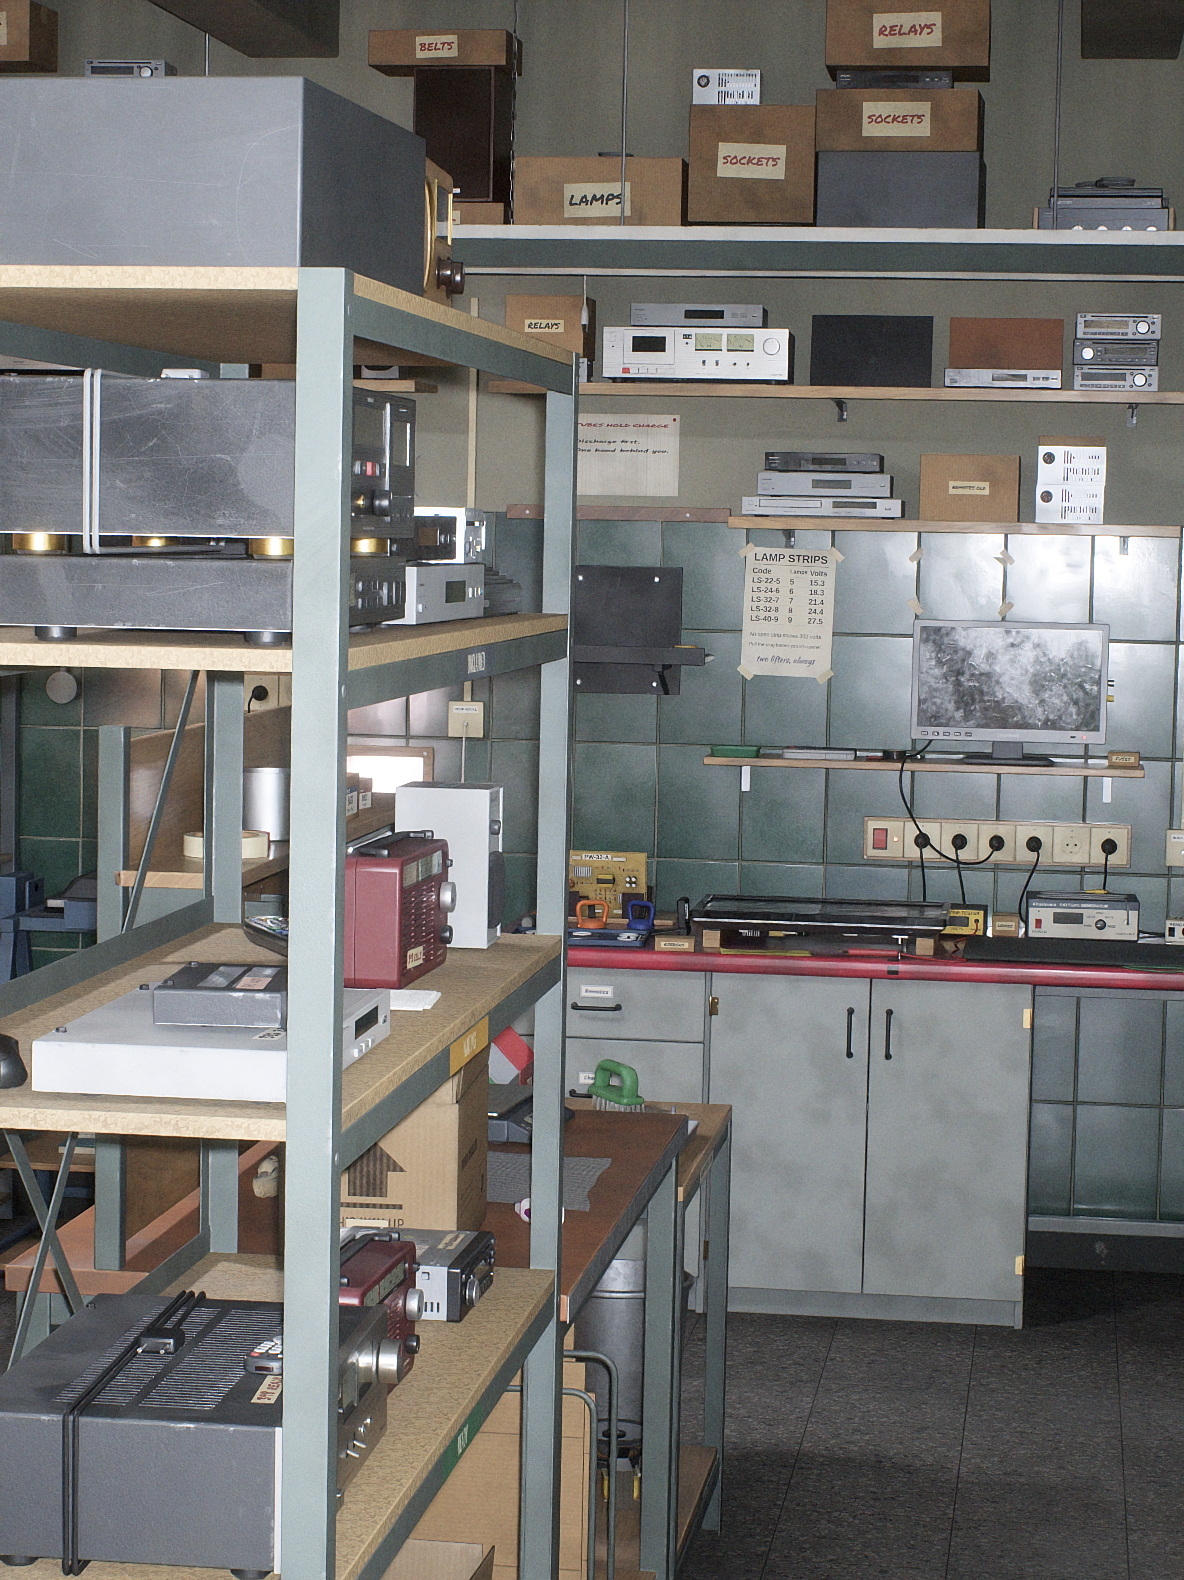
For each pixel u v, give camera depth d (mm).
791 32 7851
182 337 3187
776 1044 7358
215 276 2494
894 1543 5777
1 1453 2615
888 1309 7417
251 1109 2578
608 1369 5886
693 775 8013
